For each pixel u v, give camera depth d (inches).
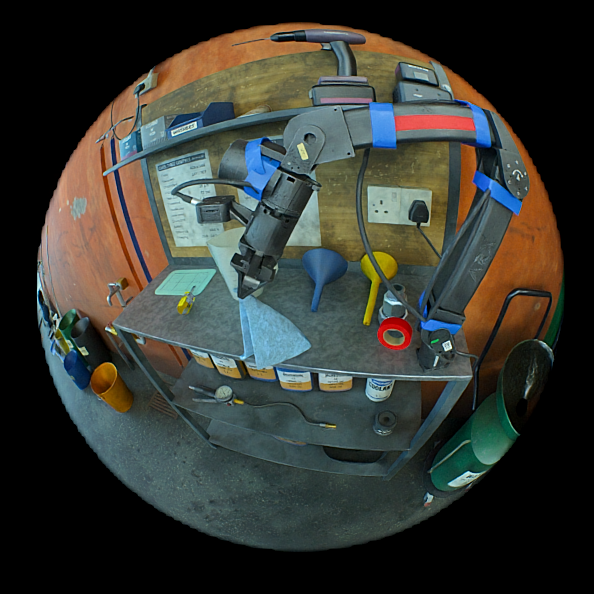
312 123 9.16
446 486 24.54
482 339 29.93
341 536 25.07
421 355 16.53
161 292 28.33
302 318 22.65
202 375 37.35
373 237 25.08
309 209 25.09
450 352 14.28
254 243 12.87
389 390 29.76
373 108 8.36
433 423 19.70
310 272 24.75
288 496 35.15
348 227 25.18
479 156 9.78
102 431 42.35
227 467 40.65
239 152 10.69
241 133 21.80
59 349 66.50
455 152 17.66
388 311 19.60
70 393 49.85
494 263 23.60
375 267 12.39
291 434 28.64
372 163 20.87
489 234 10.12
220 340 21.31
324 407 31.50
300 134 9.31
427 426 20.32
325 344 19.92
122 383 50.45
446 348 14.09
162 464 39.18
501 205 9.05
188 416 36.76
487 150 8.81
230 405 32.17
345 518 29.47
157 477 35.65
